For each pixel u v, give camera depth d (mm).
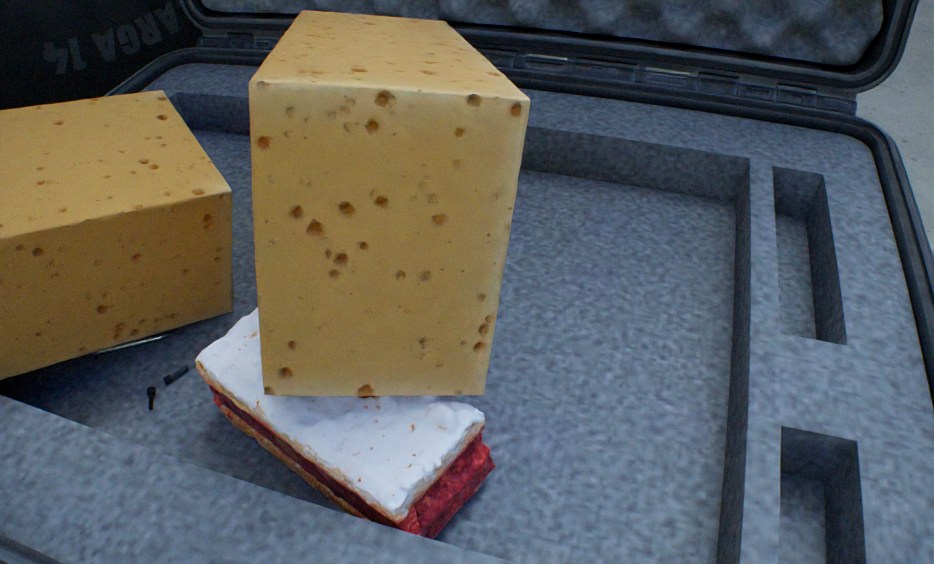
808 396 224
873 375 229
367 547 194
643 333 290
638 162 358
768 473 204
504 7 419
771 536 189
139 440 260
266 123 159
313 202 172
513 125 170
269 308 187
